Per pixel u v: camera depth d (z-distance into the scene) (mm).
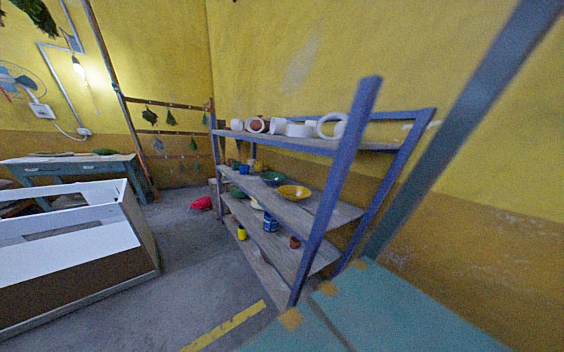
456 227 462
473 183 418
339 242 850
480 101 215
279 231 973
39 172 1343
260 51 1071
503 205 386
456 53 395
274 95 1047
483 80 209
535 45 180
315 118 775
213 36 1720
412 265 580
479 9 356
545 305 367
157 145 1714
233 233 1377
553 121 315
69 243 891
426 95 455
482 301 450
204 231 1543
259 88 1180
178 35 1706
